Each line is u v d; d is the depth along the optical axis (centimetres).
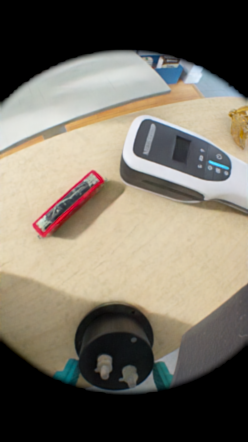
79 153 18.6
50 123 25.3
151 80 29.5
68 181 17.9
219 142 21.6
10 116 24.6
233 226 19.9
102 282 16.9
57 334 15.5
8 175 17.1
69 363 11.3
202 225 19.3
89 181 15.4
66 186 17.8
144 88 28.9
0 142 23.7
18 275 15.8
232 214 20.1
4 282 15.5
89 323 15.3
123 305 16.0
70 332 15.7
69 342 15.5
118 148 19.3
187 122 21.3
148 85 29.2
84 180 15.4
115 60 29.5
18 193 17.0
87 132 19.1
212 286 18.4
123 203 18.4
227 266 19.0
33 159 17.8
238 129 20.0
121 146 19.4
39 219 14.7
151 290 17.4
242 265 19.3
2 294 15.3
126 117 20.1
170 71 114.1
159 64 108.9
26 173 17.4
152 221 18.6
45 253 16.5
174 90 130.6
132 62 29.9
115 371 11.7
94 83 27.7
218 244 19.3
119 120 19.9
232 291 18.7
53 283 16.2
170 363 17.2
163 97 127.4
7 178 17.1
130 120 20.1
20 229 16.5
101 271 17.0
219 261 19.0
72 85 27.0
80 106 26.5
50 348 15.1
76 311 16.1
